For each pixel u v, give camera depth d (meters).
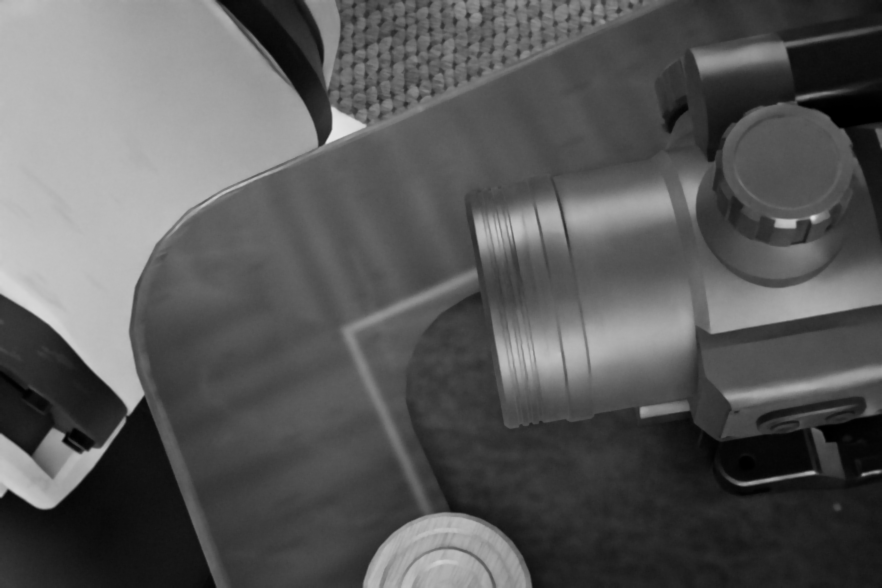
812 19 0.296
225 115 0.413
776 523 0.257
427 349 0.275
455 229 0.285
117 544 0.837
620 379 0.213
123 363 0.414
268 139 0.430
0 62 0.364
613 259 0.208
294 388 0.275
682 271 0.208
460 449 0.267
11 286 0.379
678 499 0.260
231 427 0.273
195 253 0.288
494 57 1.140
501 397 0.214
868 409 0.221
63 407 0.401
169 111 0.400
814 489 0.258
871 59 0.208
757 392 0.208
